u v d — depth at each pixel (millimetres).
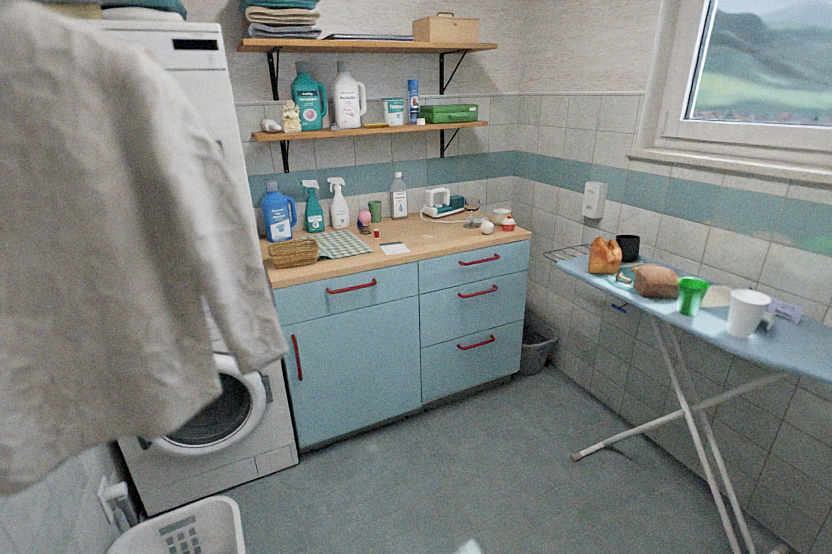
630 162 1844
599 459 1917
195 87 1262
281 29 1585
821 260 1308
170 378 801
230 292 814
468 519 1667
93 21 1116
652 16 1643
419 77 2140
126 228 685
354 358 1837
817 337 1207
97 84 620
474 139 2389
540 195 2403
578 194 2146
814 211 1301
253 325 877
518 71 2363
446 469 1888
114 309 719
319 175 2094
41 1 1104
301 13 1589
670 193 1706
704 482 1793
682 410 1558
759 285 1477
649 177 1776
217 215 771
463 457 1947
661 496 1738
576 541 1576
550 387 2382
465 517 1675
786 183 1352
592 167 2035
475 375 2196
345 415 1926
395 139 2194
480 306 2042
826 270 1302
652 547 1548
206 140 724
